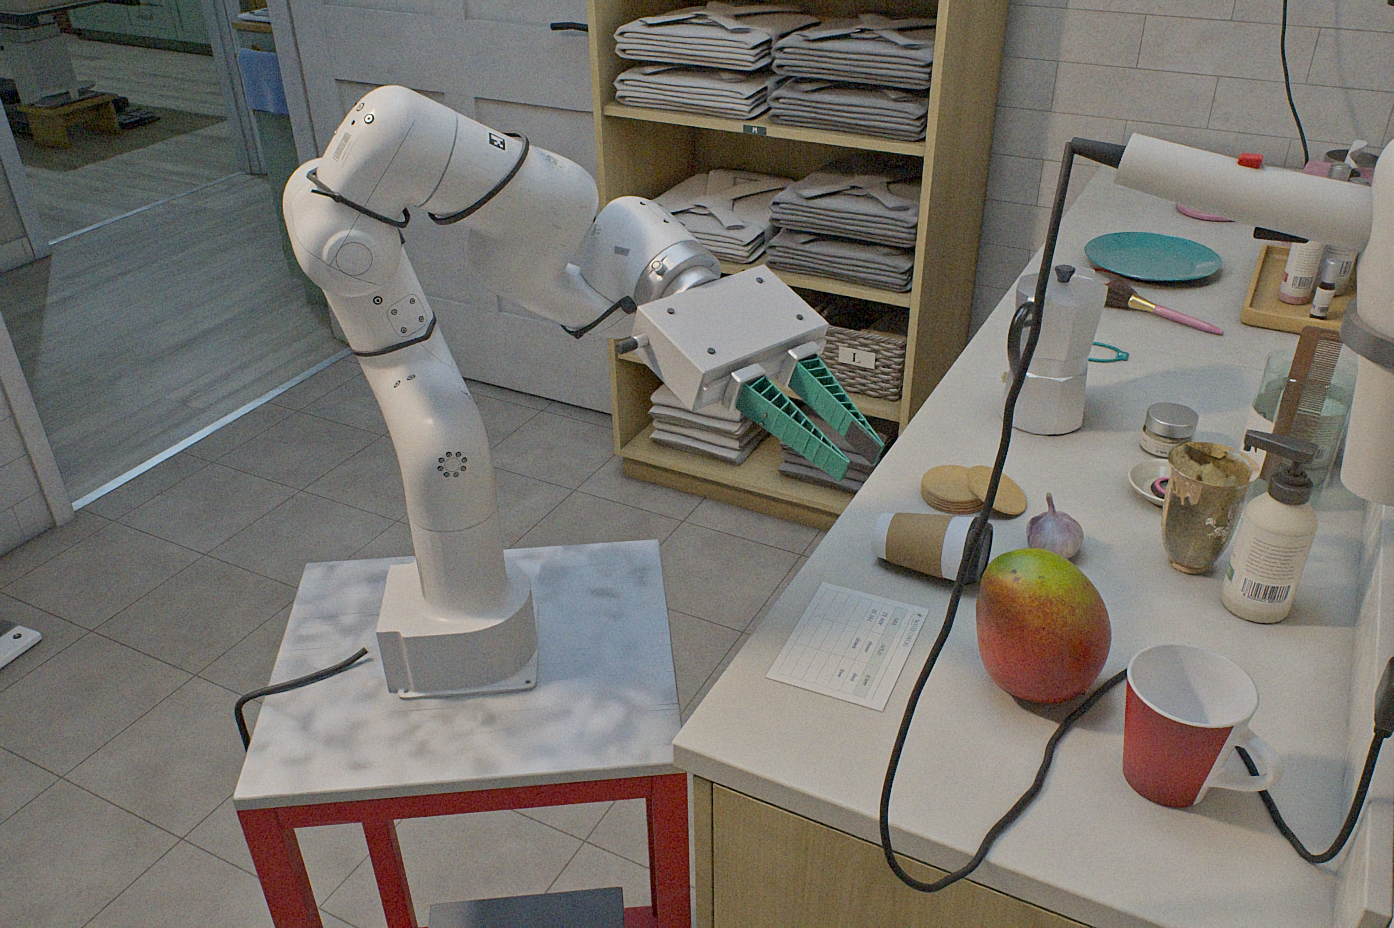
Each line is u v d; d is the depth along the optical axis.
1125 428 1.361
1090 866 0.830
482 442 1.003
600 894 1.525
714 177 2.662
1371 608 0.981
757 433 2.793
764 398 0.882
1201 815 0.868
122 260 4.147
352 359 3.446
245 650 2.330
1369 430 0.644
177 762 2.072
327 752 1.032
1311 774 0.901
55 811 1.979
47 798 2.004
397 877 1.518
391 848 1.488
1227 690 0.870
